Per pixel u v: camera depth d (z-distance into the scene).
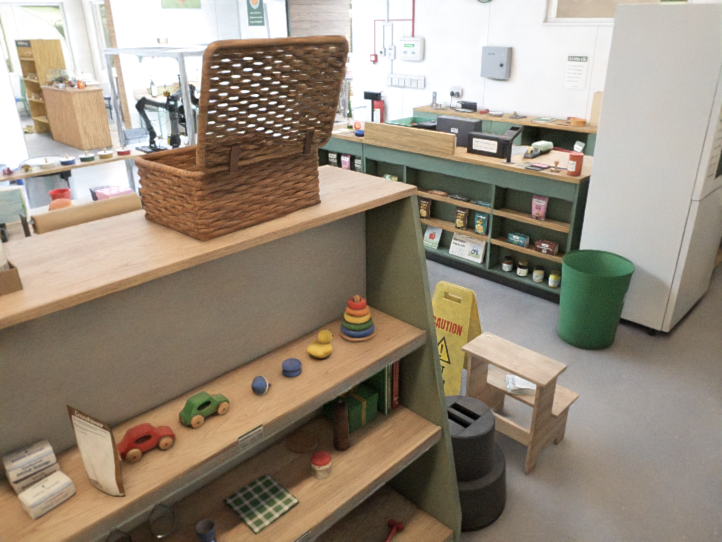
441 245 4.589
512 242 3.977
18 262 1.171
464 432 2.085
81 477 1.222
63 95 8.623
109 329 1.300
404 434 1.843
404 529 2.001
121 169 7.572
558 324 3.468
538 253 3.806
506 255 4.165
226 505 1.579
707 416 2.752
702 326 3.555
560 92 5.376
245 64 1.111
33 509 1.105
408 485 2.103
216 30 8.348
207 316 1.488
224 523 1.522
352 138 4.730
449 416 2.349
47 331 1.199
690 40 2.810
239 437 1.326
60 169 2.531
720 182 3.242
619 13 3.006
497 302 3.895
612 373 3.101
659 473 2.412
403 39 6.412
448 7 5.954
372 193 1.601
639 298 3.407
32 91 9.937
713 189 3.166
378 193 1.600
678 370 3.116
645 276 3.340
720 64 2.750
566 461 2.490
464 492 2.091
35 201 4.804
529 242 3.992
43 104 10.122
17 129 6.865
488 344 2.458
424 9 6.173
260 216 1.368
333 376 1.564
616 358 3.236
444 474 1.933
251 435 1.352
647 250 3.286
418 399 1.911
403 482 2.120
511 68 5.659
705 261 3.546
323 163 5.231
